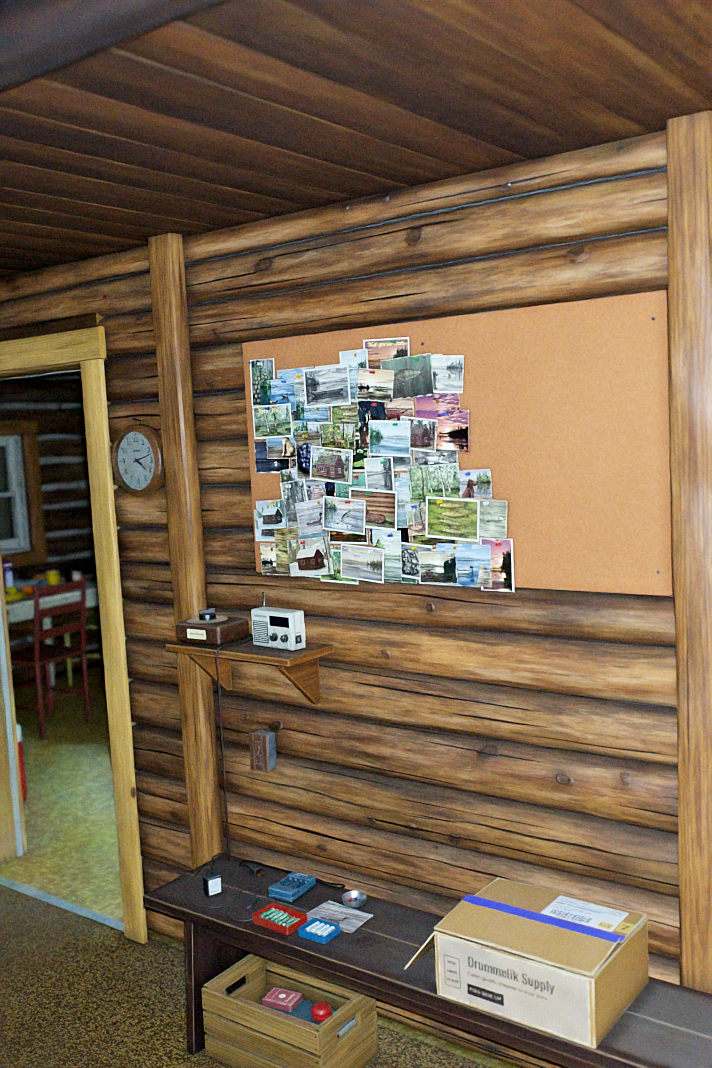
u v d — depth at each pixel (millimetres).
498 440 2396
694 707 2144
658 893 2357
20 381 7038
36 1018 2978
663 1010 2125
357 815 2815
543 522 2350
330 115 1908
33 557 7093
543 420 2321
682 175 2034
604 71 1743
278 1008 2783
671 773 2289
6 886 3883
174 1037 2849
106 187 2362
